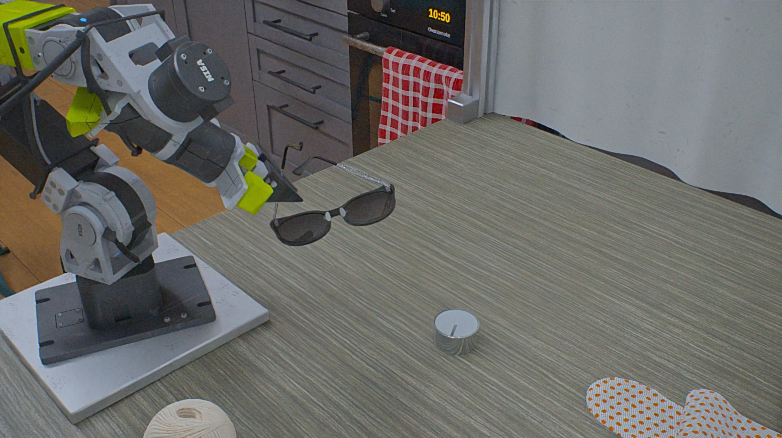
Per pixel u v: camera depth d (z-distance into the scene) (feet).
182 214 8.263
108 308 2.707
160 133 2.304
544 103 4.296
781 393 2.558
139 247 2.783
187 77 2.120
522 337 2.805
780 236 3.364
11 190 8.730
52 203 2.557
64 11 2.380
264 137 7.908
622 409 2.486
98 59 2.144
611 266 3.180
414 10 5.478
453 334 2.700
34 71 11.895
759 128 3.498
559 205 3.599
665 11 3.620
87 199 2.519
